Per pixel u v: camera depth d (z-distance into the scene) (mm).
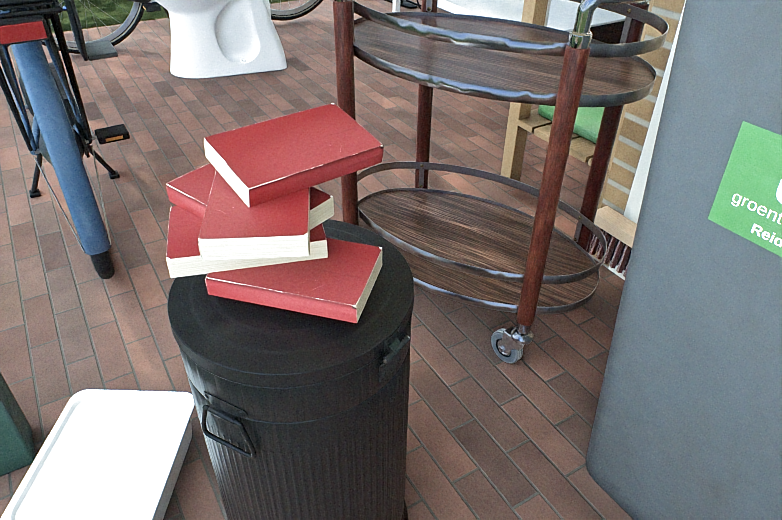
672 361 871
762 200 670
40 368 1377
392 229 1550
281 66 2944
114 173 2079
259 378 637
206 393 698
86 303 1558
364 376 684
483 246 1494
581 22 917
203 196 709
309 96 2680
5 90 1307
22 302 1559
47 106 1169
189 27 2736
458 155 2237
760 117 639
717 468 872
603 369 1388
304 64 3012
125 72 2903
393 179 2089
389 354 684
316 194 718
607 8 1207
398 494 929
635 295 887
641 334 904
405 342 703
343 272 683
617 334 958
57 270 1667
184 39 2767
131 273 1659
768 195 662
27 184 2042
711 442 864
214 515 1096
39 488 1044
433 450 1210
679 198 761
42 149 1464
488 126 2442
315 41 3308
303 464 733
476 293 1349
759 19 605
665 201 781
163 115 2505
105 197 1979
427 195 1688
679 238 783
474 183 2071
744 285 727
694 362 837
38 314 1523
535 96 1027
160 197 1981
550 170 1065
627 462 1045
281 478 750
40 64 1176
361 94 2704
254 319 684
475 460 1192
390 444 815
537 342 1457
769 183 656
